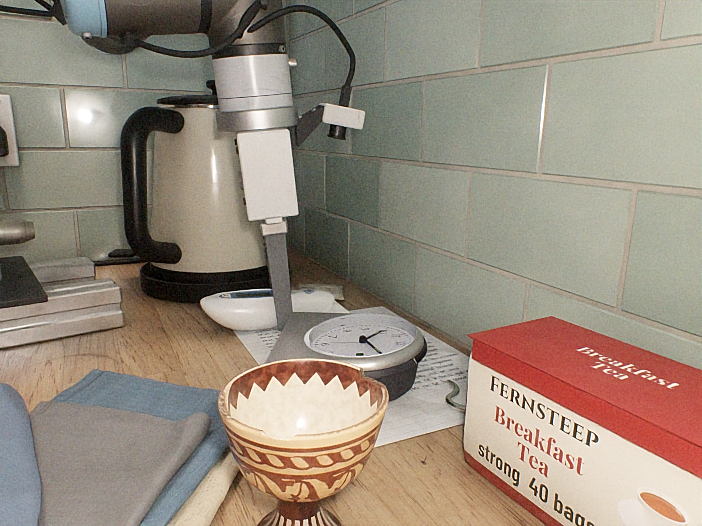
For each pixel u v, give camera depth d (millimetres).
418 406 377
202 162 579
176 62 740
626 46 317
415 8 503
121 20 381
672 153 297
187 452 285
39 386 399
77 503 256
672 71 293
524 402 268
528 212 398
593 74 337
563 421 248
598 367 259
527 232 400
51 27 669
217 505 266
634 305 326
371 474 303
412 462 314
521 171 401
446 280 498
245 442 210
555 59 364
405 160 544
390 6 542
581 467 242
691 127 287
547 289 389
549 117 372
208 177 582
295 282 684
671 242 302
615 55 323
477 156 443
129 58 714
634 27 310
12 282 498
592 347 283
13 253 705
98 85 705
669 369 258
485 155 434
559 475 253
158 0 382
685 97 288
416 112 517
